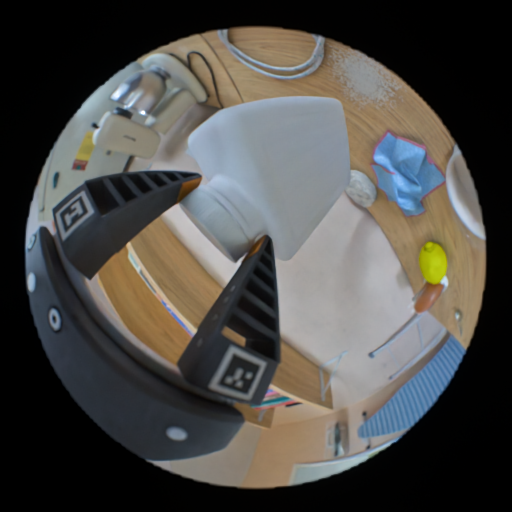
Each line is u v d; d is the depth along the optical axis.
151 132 0.277
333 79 0.061
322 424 0.504
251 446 0.506
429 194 0.087
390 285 0.364
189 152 0.431
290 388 0.310
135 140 0.248
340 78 0.051
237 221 0.071
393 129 0.070
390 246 0.344
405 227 0.210
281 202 0.081
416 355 0.337
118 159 0.410
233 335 0.368
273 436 0.606
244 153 0.052
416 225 0.165
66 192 0.188
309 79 0.085
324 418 0.557
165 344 0.463
